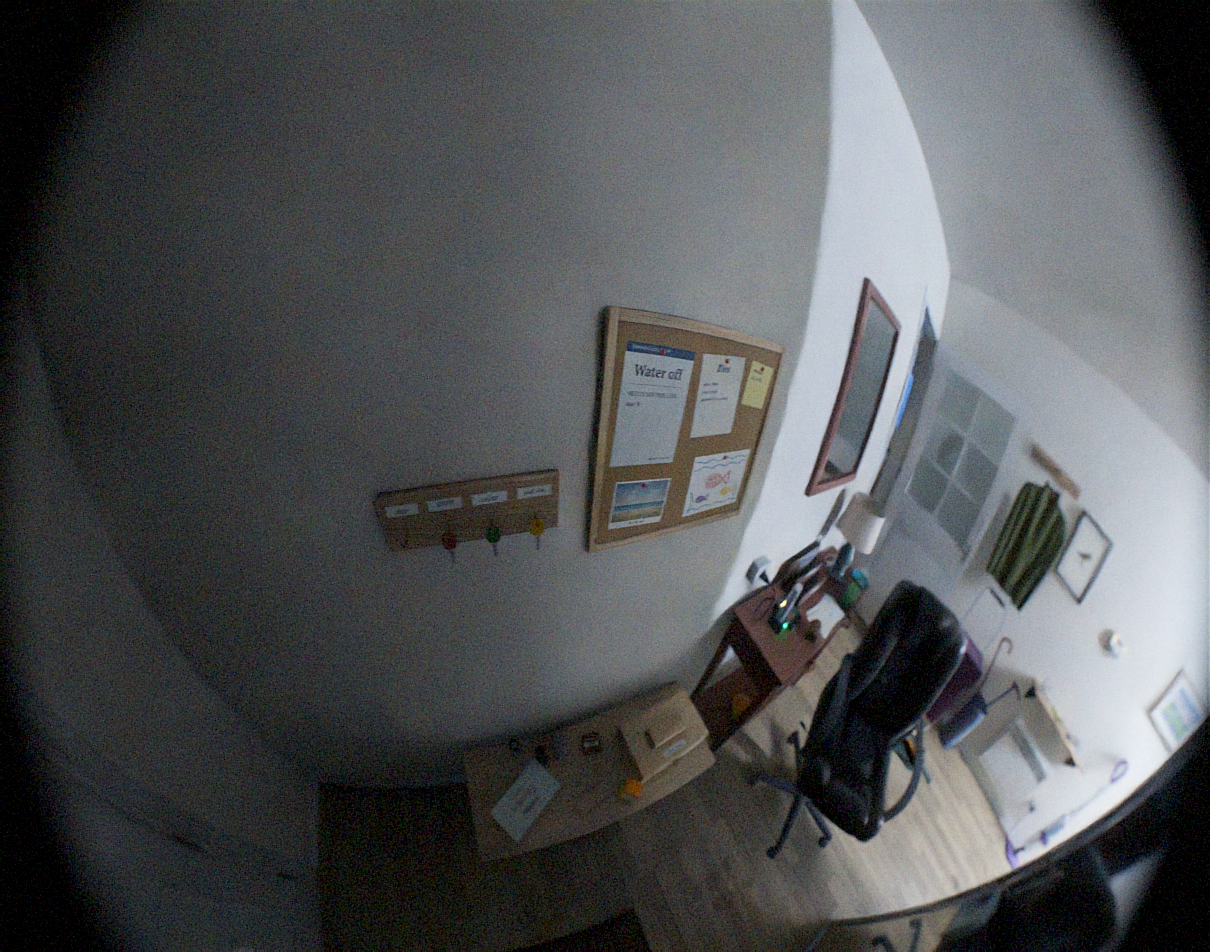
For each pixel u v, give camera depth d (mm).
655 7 162
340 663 446
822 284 491
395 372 299
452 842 760
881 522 892
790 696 1455
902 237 523
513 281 313
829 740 779
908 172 395
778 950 406
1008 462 625
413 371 309
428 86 153
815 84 245
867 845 632
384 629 459
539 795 682
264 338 179
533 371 377
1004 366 604
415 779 860
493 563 494
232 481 204
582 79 210
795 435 687
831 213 408
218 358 136
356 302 238
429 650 531
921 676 636
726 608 993
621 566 630
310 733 504
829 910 461
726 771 1155
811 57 209
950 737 784
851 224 437
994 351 665
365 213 196
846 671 873
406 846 663
